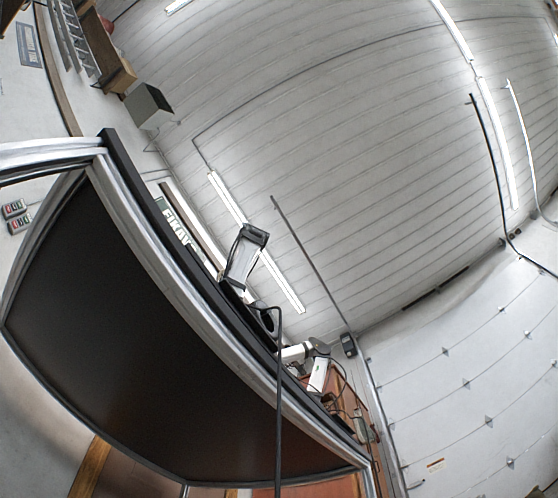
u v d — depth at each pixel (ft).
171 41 7.529
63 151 0.606
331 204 10.195
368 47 7.667
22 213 2.674
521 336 5.879
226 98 8.654
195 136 9.093
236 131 9.159
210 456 1.939
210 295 1.147
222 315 1.178
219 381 1.375
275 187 9.975
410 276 11.374
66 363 1.487
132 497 1.841
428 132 8.894
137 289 1.139
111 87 6.477
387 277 11.357
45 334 1.371
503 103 7.808
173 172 9.726
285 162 9.608
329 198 10.106
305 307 11.950
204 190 10.021
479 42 6.660
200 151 9.432
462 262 11.131
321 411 1.613
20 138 2.767
